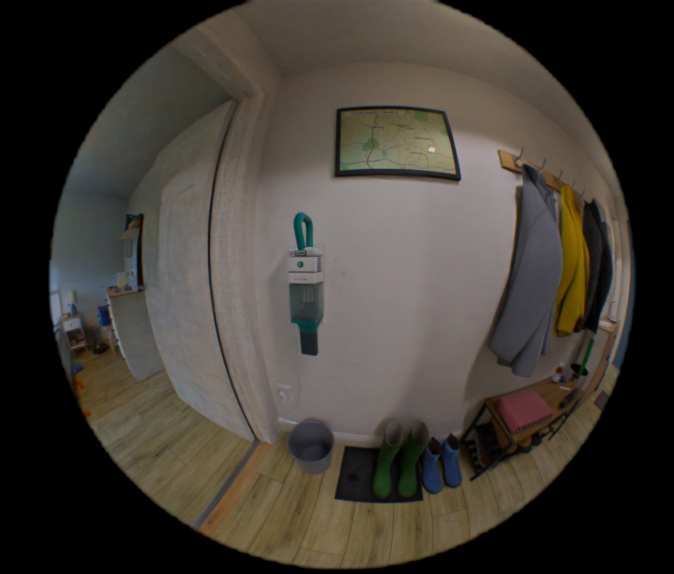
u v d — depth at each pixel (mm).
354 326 589
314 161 542
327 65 442
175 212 481
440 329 530
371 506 274
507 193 411
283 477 419
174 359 614
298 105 517
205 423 609
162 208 497
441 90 381
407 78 400
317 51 334
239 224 512
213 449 450
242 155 457
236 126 427
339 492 363
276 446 612
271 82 440
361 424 646
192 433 486
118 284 692
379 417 622
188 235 472
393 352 573
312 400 675
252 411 587
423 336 545
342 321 595
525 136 313
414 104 429
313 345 531
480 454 349
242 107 408
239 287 536
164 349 630
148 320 871
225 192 468
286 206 584
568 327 259
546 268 279
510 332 369
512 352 352
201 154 429
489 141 387
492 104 324
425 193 487
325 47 309
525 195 332
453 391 542
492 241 455
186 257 492
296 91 505
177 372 634
